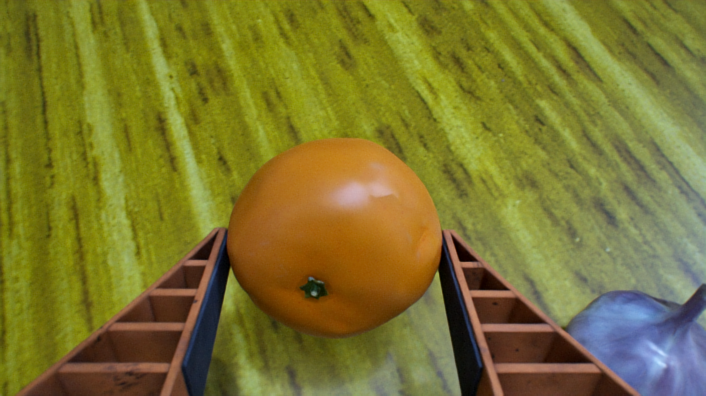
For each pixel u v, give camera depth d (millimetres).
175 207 278
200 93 323
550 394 133
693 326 207
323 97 321
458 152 298
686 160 295
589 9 366
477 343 135
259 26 356
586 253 264
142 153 298
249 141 302
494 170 291
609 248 265
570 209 278
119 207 278
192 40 349
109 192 283
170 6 368
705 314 247
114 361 142
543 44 347
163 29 355
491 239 268
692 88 325
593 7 367
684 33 353
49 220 274
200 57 340
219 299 163
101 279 256
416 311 247
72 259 262
